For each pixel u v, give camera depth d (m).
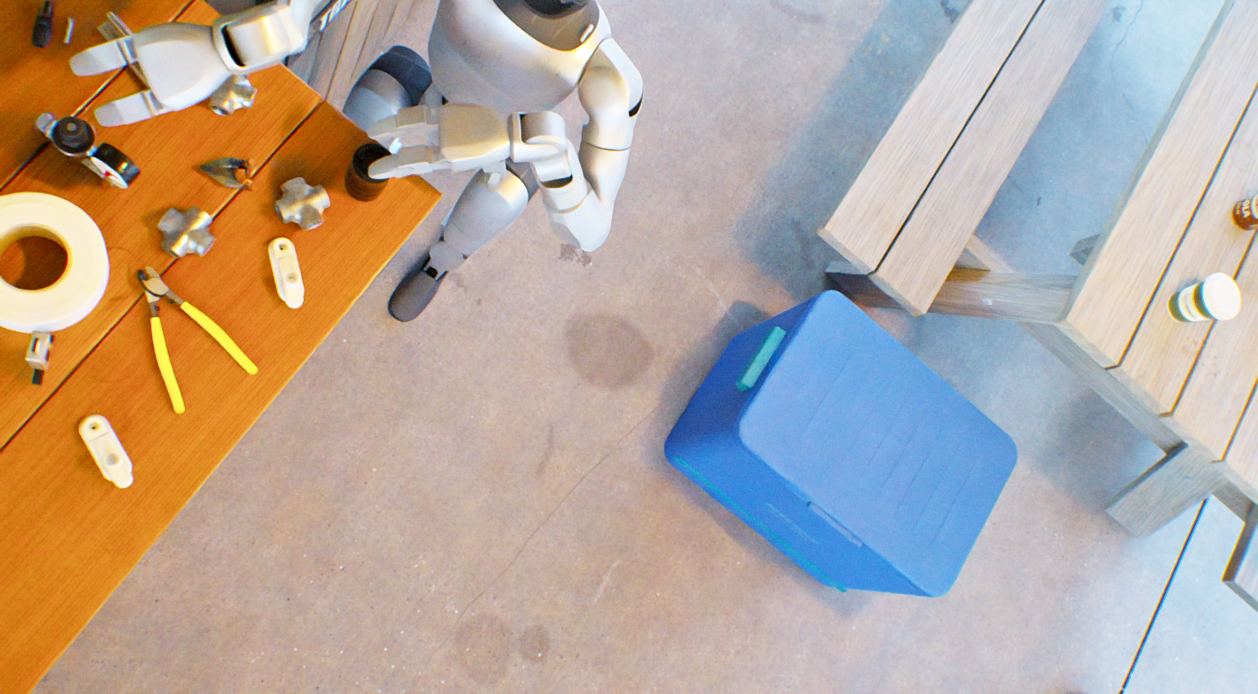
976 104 2.580
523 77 1.502
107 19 1.432
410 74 1.817
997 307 2.593
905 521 2.349
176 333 1.429
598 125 1.513
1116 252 2.251
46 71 1.429
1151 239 2.291
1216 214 2.369
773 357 2.348
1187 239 2.327
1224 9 2.517
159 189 1.453
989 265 2.559
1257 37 2.512
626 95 1.487
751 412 2.265
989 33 2.630
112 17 1.432
